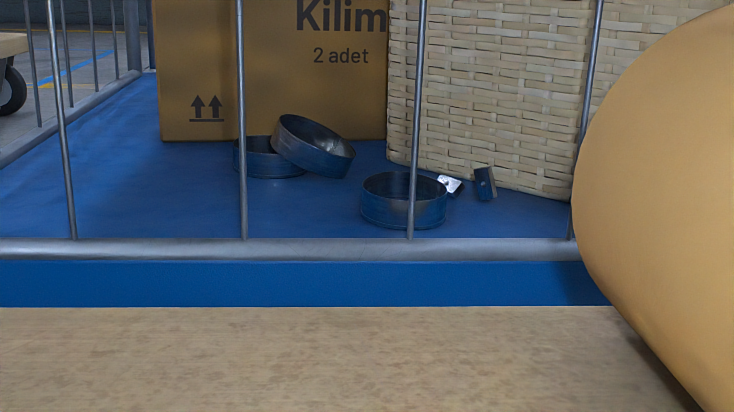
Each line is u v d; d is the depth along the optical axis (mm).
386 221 497
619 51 512
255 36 686
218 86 695
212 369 258
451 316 304
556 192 568
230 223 497
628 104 238
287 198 553
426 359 270
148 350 268
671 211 195
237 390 246
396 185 561
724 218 172
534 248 456
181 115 698
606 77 522
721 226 172
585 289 466
